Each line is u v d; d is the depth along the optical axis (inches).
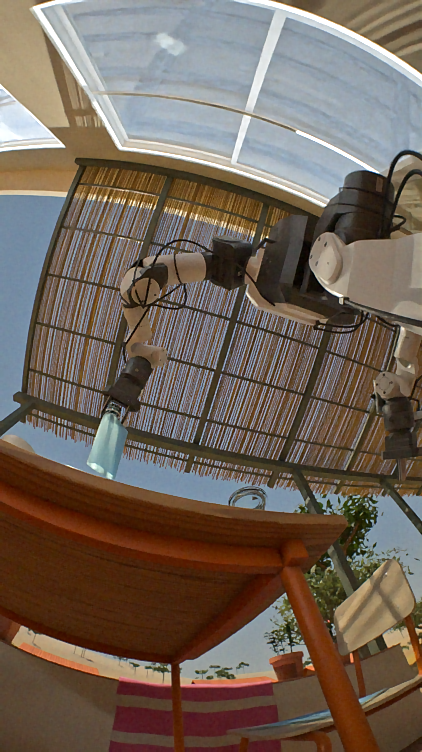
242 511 10.17
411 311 8.87
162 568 10.82
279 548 10.37
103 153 60.84
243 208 77.39
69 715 8.33
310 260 17.61
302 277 22.43
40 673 12.90
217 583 11.44
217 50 18.66
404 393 22.01
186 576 11.22
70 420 81.10
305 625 6.39
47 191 79.12
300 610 7.11
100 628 14.68
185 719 12.07
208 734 9.80
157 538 9.57
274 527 10.00
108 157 63.73
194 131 45.16
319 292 21.01
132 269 27.16
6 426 62.80
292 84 23.01
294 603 7.58
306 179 54.08
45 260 74.03
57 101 31.40
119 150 58.38
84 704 10.92
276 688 17.90
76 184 69.60
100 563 10.76
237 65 21.53
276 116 33.02
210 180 69.61
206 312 82.92
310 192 62.01
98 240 76.93
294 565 9.36
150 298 26.49
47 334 81.42
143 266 28.05
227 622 11.53
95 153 60.91
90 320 81.80
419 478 100.65
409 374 23.15
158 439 84.71
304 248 22.18
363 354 89.84
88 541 8.55
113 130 47.71
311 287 20.89
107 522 9.51
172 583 11.35
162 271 25.44
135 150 58.62
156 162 64.70
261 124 37.02
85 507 9.41
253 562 9.40
